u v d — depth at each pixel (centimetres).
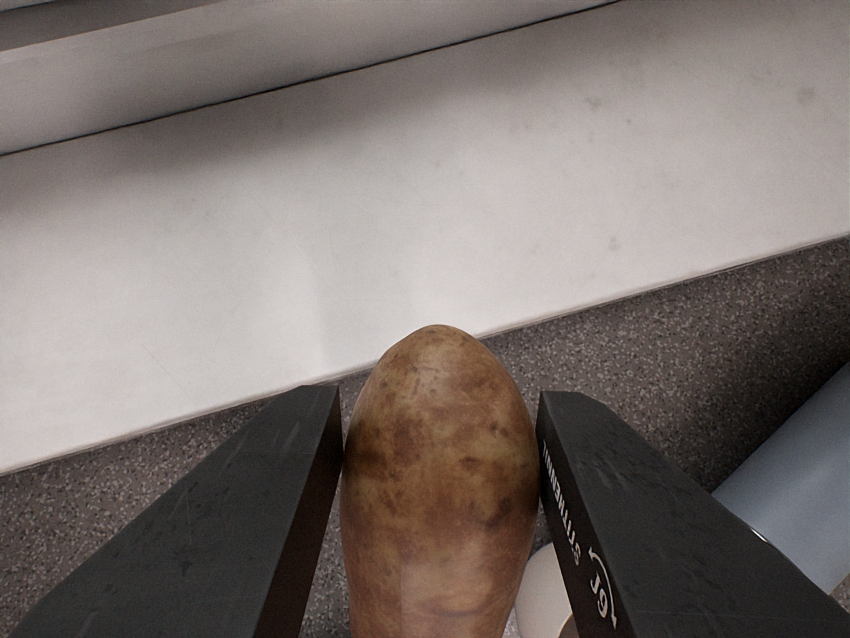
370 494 10.7
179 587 6.9
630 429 10.3
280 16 21.0
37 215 24.0
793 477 31.7
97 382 22.4
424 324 22.8
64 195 24.2
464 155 24.4
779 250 23.5
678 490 8.7
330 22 22.1
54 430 22.0
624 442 9.9
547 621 28.7
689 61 25.3
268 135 24.7
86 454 38.5
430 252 23.5
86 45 19.8
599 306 39.6
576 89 25.1
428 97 25.1
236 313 23.0
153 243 23.7
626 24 25.8
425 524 9.8
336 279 23.3
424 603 9.9
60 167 24.4
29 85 21.1
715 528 7.9
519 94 25.1
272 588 7.0
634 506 8.3
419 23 23.7
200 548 7.5
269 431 10.2
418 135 24.7
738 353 39.6
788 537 30.0
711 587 7.0
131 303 23.1
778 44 25.5
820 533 29.7
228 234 23.7
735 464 38.0
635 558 7.4
